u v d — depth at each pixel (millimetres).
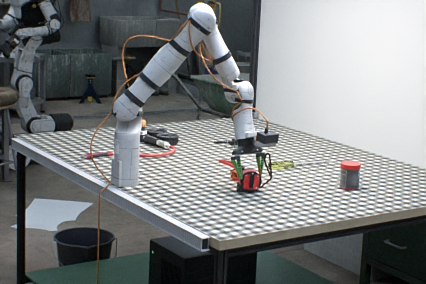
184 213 3087
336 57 4281
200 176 3578
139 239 5562
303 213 3150
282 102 4642
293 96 4566
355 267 5146
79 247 4554
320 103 4400
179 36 3230
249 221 3031
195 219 3026
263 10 4713
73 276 4281
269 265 4547
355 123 4209
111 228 5747
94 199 6359
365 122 4154
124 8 10803
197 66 11502
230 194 3344
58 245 4636
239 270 4011
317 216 3122
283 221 3049
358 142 4202
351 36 4185
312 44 4415
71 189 6581
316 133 4442
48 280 4217
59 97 10059
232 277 3997
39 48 10335
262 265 4542
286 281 4342
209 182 3496
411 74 3898
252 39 4760
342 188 3486
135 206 3191
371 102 4111
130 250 5360
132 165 3372
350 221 3114
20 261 4248
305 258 5362
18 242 4233
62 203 6220
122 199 3271
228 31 11647
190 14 3218
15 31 6788
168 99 10432
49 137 4138
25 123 7253
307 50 4449
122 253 5304
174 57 3249
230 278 3992
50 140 4079
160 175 3566
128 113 3310
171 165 3730
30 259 5138
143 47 11040
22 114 7220
